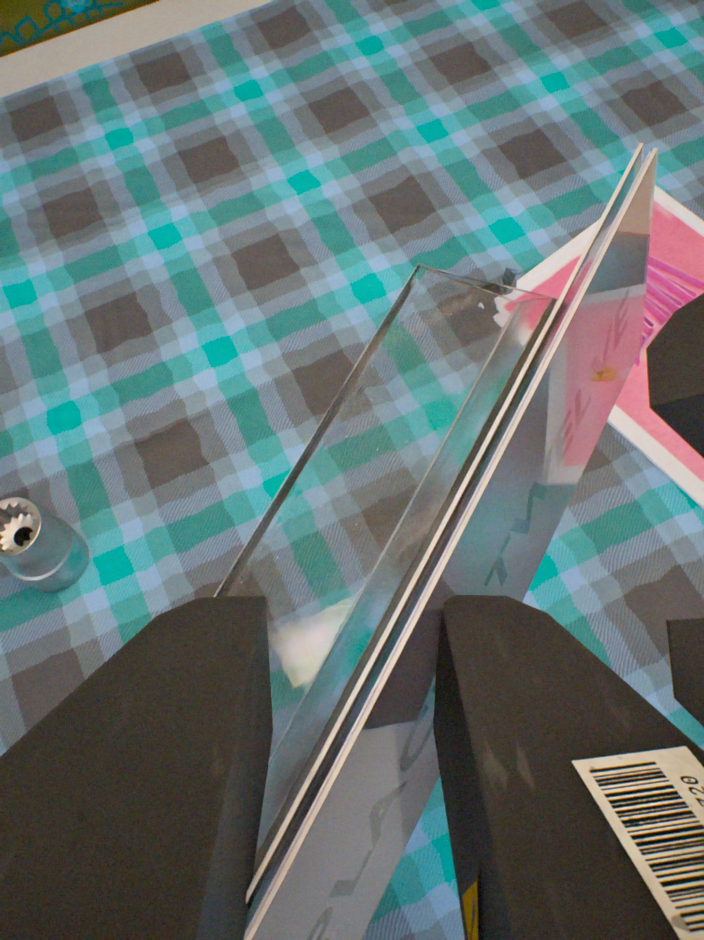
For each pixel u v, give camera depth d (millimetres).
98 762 78
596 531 328
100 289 397
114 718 85
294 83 453
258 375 370
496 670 93
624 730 83
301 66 459
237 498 344
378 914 274
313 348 375
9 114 455
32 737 82
